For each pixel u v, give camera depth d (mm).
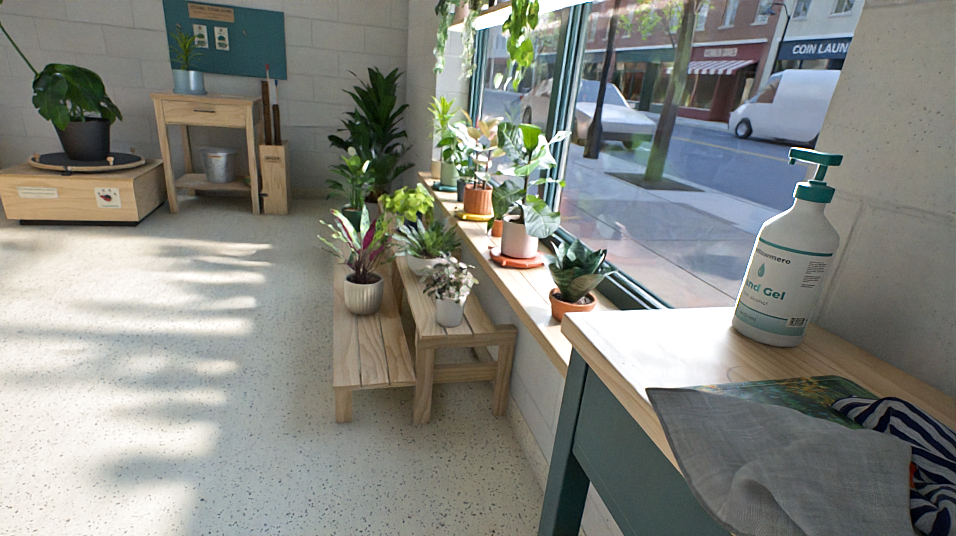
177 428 1570
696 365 493
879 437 331
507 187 1625
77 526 1228
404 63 4144
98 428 1543
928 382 506
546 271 1655
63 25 3519
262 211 3874
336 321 1874
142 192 3309
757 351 532
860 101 567
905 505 302
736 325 570
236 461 1463
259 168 4178
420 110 3516
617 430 494
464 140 2120
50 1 3455
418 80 3583
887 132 540
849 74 579
